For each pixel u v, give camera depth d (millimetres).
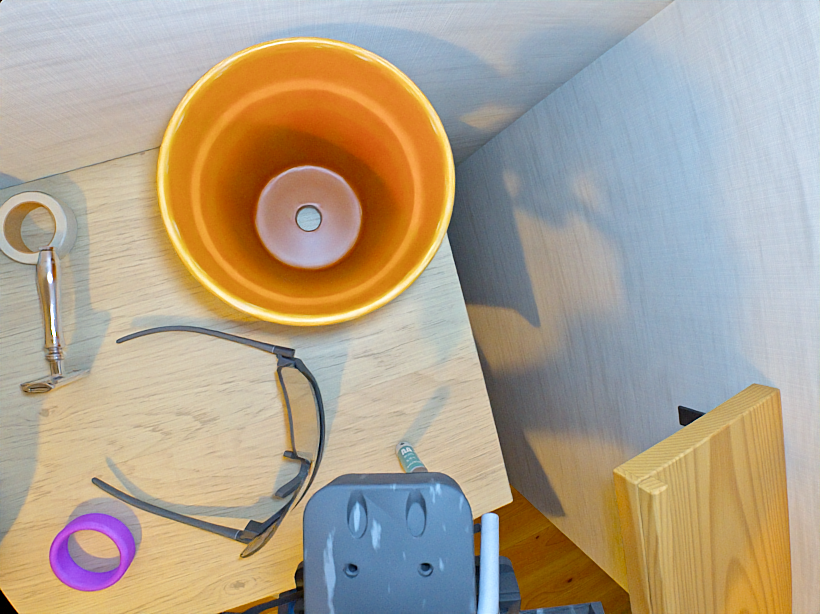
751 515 241
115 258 264
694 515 223
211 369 284
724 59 223
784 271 227
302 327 303
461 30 236
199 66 195
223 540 285
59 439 252
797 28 181
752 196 235
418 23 217
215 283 169
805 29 178
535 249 523
